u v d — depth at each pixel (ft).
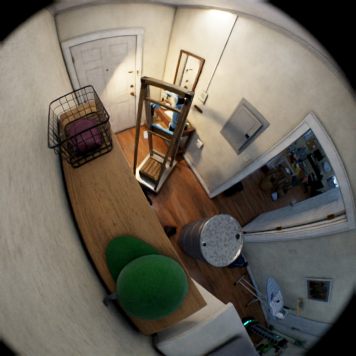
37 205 0.623
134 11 1.555
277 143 2.786
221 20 1.301
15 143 0.477
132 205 1.189
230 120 4.092
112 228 1.096
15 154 0.475
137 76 5.190
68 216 1.041
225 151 5.175
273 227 4.433
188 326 0.929
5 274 0.179
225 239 4.379
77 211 1.095
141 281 0.683
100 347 0.321
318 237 2.008
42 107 0.954
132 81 5.424
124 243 1.006
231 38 1.729
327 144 1.245
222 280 6.214
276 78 1.679
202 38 2.450
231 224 4.606
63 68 2.412
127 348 0.471
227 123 4.298
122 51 3.482
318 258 1.912
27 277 0.288
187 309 0.902
